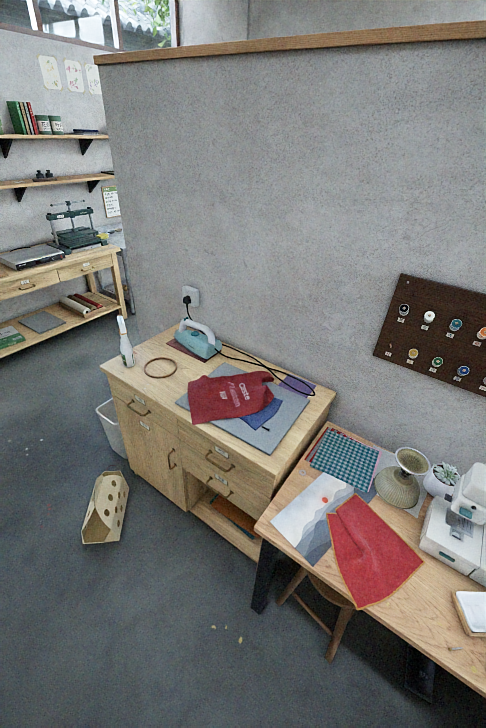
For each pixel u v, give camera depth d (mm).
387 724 1187
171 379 1421
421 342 1088
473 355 1012
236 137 1153
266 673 1289
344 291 1180
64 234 2905
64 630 1368
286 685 1263
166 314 1870
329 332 1295
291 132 1040
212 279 1535
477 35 711
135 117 1369
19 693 1208
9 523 1719
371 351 1225
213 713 1192
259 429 1194
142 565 1588
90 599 1463
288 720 1186
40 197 2949
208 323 1693
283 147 1075
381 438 1381
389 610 856
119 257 3865
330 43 869
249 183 1204
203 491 1788
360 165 970
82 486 1915
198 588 1520
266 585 1246
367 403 1342
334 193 1048
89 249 3020
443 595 889
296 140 1042
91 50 2837
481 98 760
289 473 1273
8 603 1434
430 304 1019
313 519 1047
